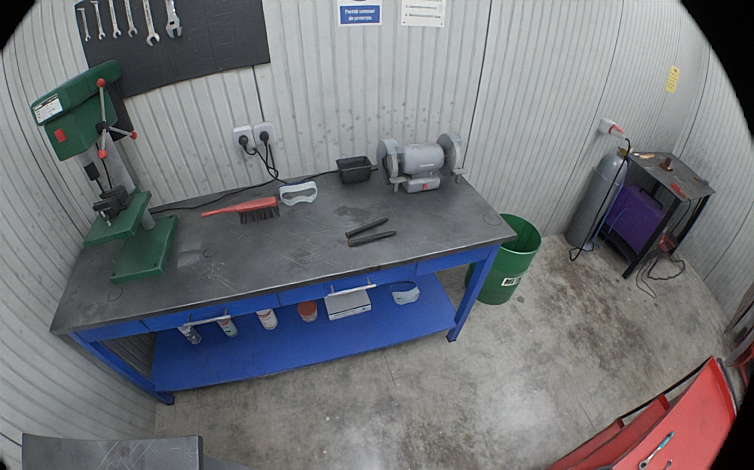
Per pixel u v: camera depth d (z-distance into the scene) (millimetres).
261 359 1412
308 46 953
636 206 1803
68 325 758
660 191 2237
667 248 1924
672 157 1810
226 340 1485
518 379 1480
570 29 1050
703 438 437
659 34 1039
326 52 986
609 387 1365
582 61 1192
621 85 1336
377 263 939
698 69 1240
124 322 811
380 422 1369
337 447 1286
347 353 1435
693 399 553
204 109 1009
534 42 1093
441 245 991
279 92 1050
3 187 587
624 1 899
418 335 1495
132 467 494
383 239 1017
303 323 1560
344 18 905
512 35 1058
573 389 1397
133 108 904
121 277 873
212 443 1273
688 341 1453
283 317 1588
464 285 1964
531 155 1605
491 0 930
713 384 555
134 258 931
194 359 1401
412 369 1564
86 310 807
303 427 1355
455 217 1096
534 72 1212
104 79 656
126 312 808
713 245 1664
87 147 614
